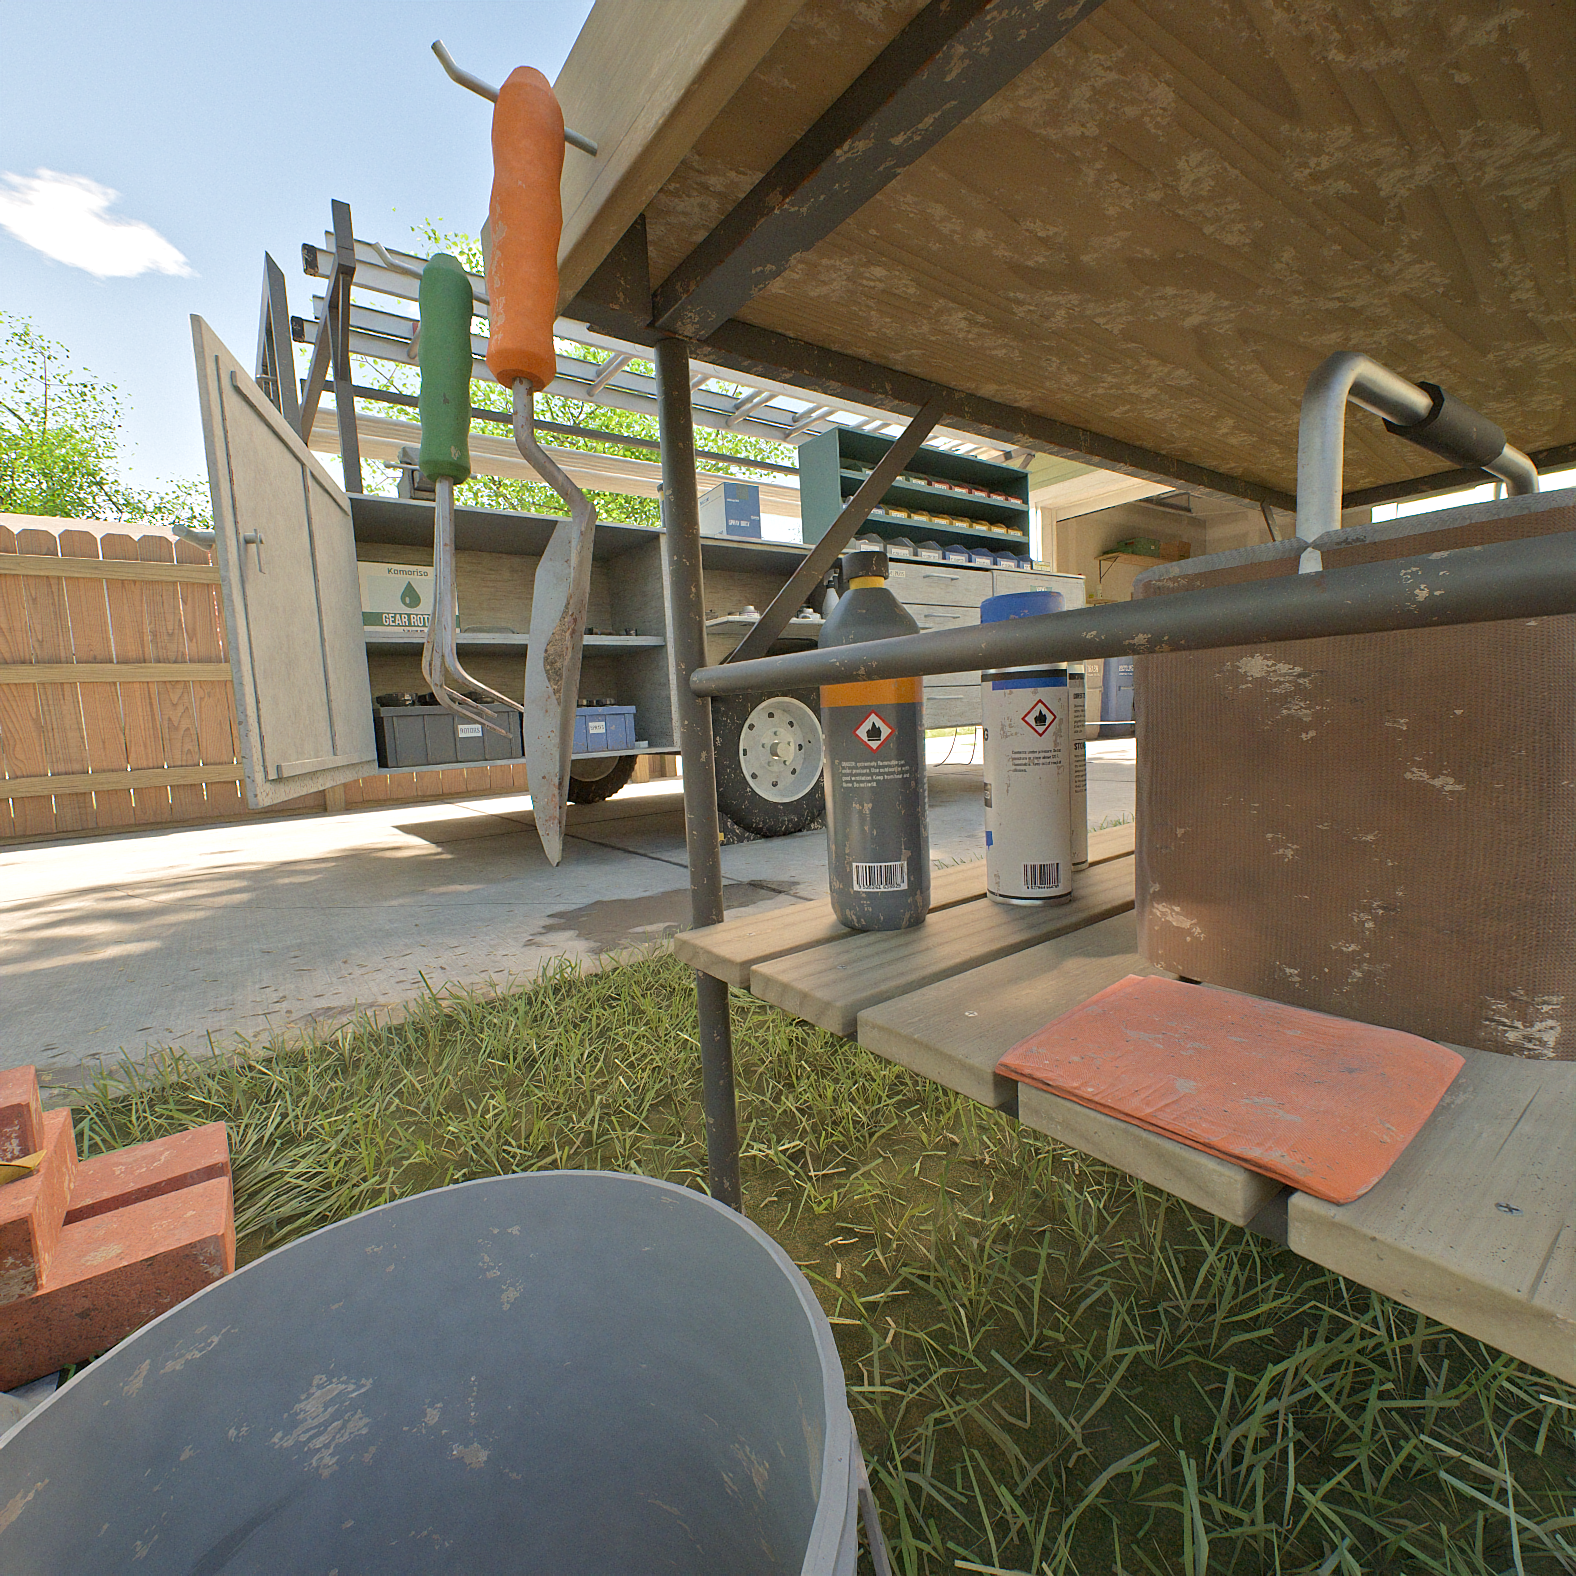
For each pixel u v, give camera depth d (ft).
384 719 6.075
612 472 11.979
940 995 1.341
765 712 8.542
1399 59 1.192
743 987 1.603
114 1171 2.169
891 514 10.008
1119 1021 1.140
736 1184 1.976
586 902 5.925
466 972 4.372
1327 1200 0.755
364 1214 0.985
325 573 4.722
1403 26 1.132
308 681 4.160
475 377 8.490
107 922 6.118
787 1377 0.847
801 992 1.409
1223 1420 1.381
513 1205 1.051
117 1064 3.358
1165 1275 1.817
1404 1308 1.601
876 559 1.720
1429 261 1.775
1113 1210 2.044
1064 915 1.793
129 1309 1.780
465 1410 1.042
